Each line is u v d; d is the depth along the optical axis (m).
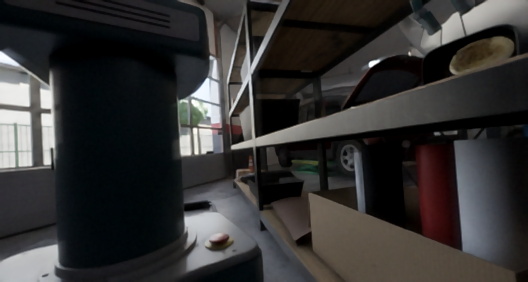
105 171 0.262
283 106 1.756
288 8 0.920
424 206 0.596
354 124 0.481
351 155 3.414
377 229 0.548
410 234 0.457
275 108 1.736
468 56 0.303
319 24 1.046
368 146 0.695
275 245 1.300
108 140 0.264
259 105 1.694
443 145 0.552
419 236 0.438
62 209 0.263
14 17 0.211
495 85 0.242
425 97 0.321
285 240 1.030
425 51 0.979
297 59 1.463
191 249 0.329
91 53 0.262
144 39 0.268
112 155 0.265
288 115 1.775
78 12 0.235
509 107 0.232
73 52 0.261
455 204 0.546
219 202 2.498
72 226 0.258
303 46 1.278
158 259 0.288
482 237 0.419
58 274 0.261
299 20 1.012
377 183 0.677
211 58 4.776
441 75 0.488
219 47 4.839
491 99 0.246
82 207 0.257
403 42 7.110
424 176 0.590
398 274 0.493
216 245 0.333
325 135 0.605
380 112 0.406
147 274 0.264
